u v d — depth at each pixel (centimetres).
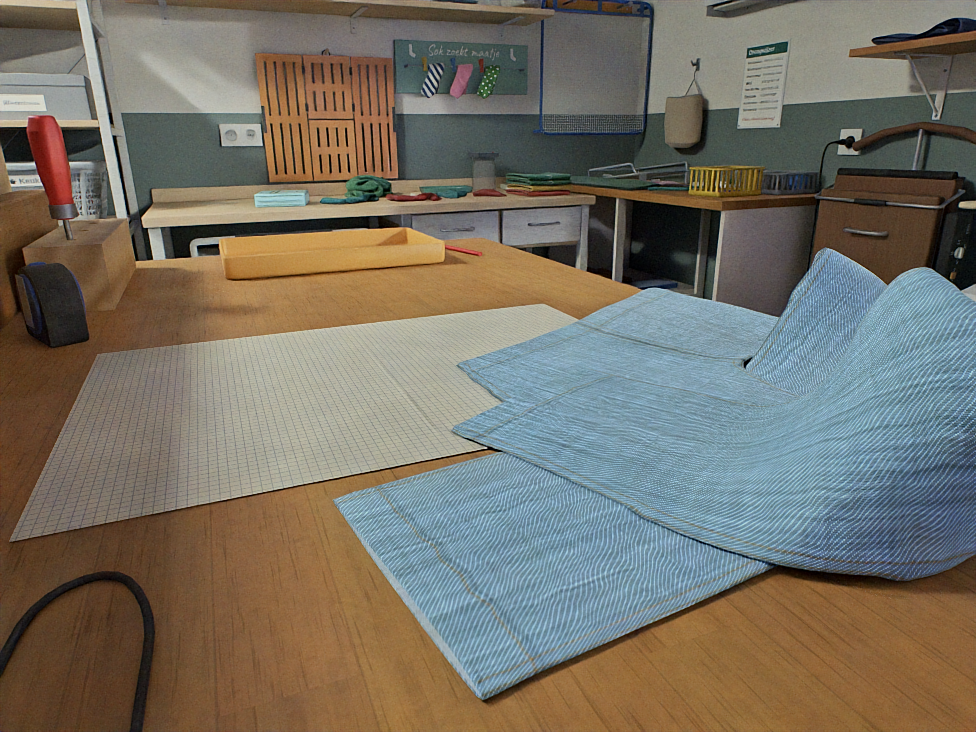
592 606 24.1
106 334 60.8
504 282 81.0
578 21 292.8
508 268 89.9
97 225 83.4
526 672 21.3
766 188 226.2
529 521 29.5
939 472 25.0
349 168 273.9
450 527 29.1
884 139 204.8
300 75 254.5
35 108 195.3
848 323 46.9
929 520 25.0
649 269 325.0
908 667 21.5
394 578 26.0
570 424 38.2
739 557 26.7
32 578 26.5
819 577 26.0
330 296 74.7
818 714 19.8
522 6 262.2
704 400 41.2
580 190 280.6
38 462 36.3
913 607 24.3
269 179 261.3
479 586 25.2
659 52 296.5
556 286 78.4
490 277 84.1
